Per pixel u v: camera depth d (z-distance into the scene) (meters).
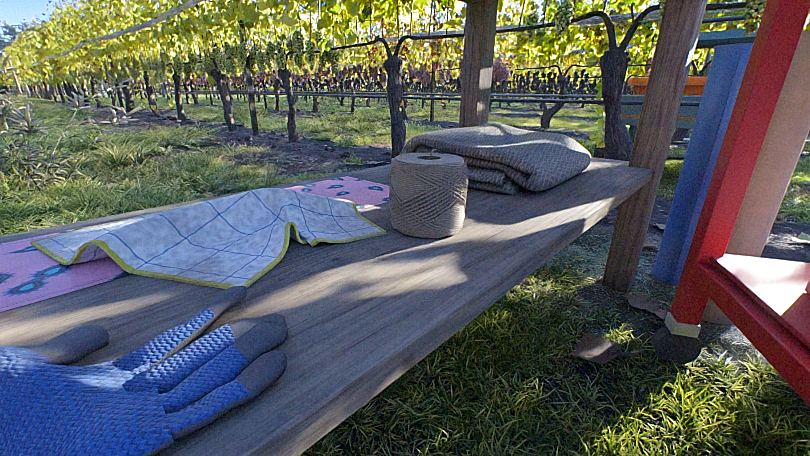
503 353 0.669
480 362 0.655
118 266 0.337
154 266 0.332
